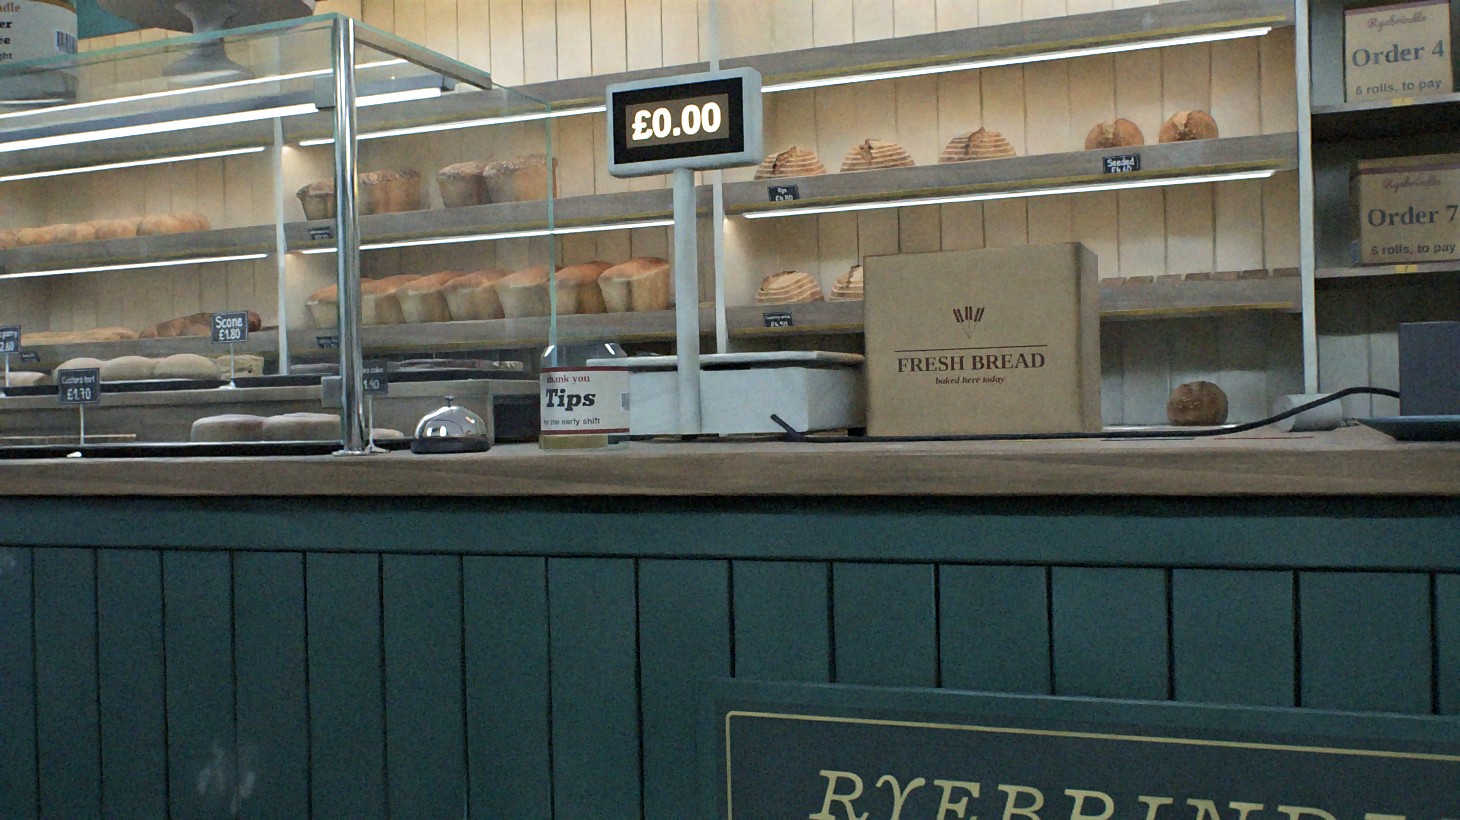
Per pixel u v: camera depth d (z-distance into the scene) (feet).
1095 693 3.846
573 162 12.943
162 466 4.955
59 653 5.281
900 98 11.771
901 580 4.049
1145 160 9.849
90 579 5.219
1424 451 3.446
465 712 4.626
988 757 3.932
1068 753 3.848
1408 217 9.561
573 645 4.455
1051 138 11.304
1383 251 9.609
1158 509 3.760
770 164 11.035
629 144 5.358
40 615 5.315
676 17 12.536
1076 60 11.223
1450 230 9.500
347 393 4.806
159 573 5.095
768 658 4.206
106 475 5.054
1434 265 9.192
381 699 4.736
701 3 12.443
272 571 4.901
